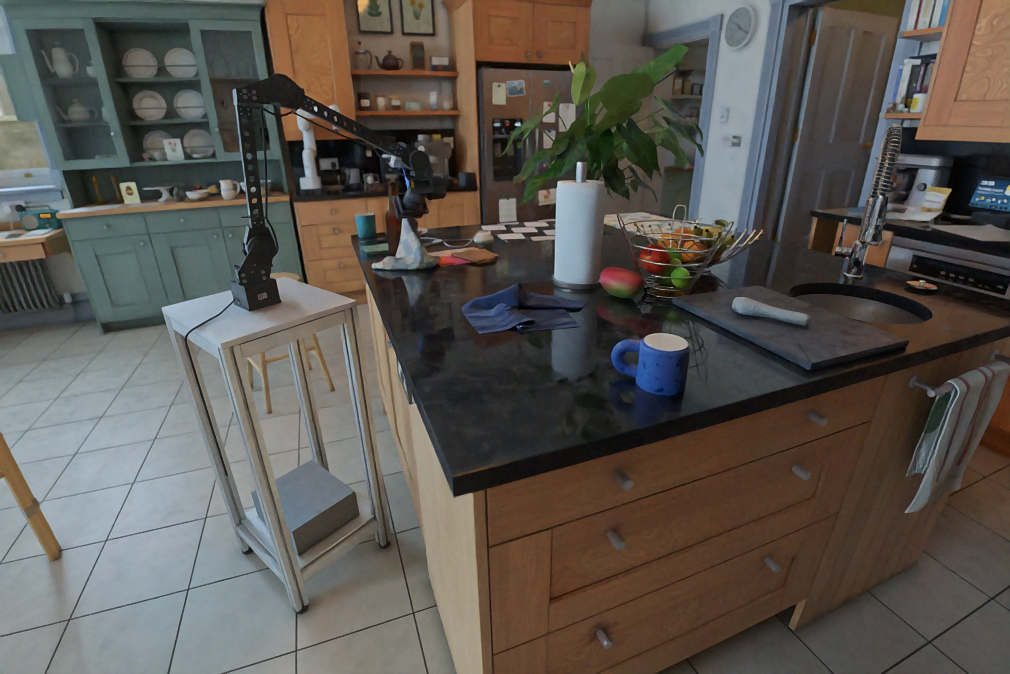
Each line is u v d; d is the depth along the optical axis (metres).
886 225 2.260
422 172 1.384
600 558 0.857
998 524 1.644
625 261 1.599
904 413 1.078
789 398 0.819
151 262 3.366
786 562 1.145
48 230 3.172
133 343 3.269
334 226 3.613
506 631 0.824
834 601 1.346
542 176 1.523
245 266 1.188
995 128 2.030
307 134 3.507
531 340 1.005
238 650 1.286
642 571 0.910
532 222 2.289
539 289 1.326
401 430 1.665
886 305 1.294
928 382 1.069
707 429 0.821
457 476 0.612
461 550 0.840
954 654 1.227
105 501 1.824
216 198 3.519
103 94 3.039
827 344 0.927
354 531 1.510
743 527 0.996
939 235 2.055
